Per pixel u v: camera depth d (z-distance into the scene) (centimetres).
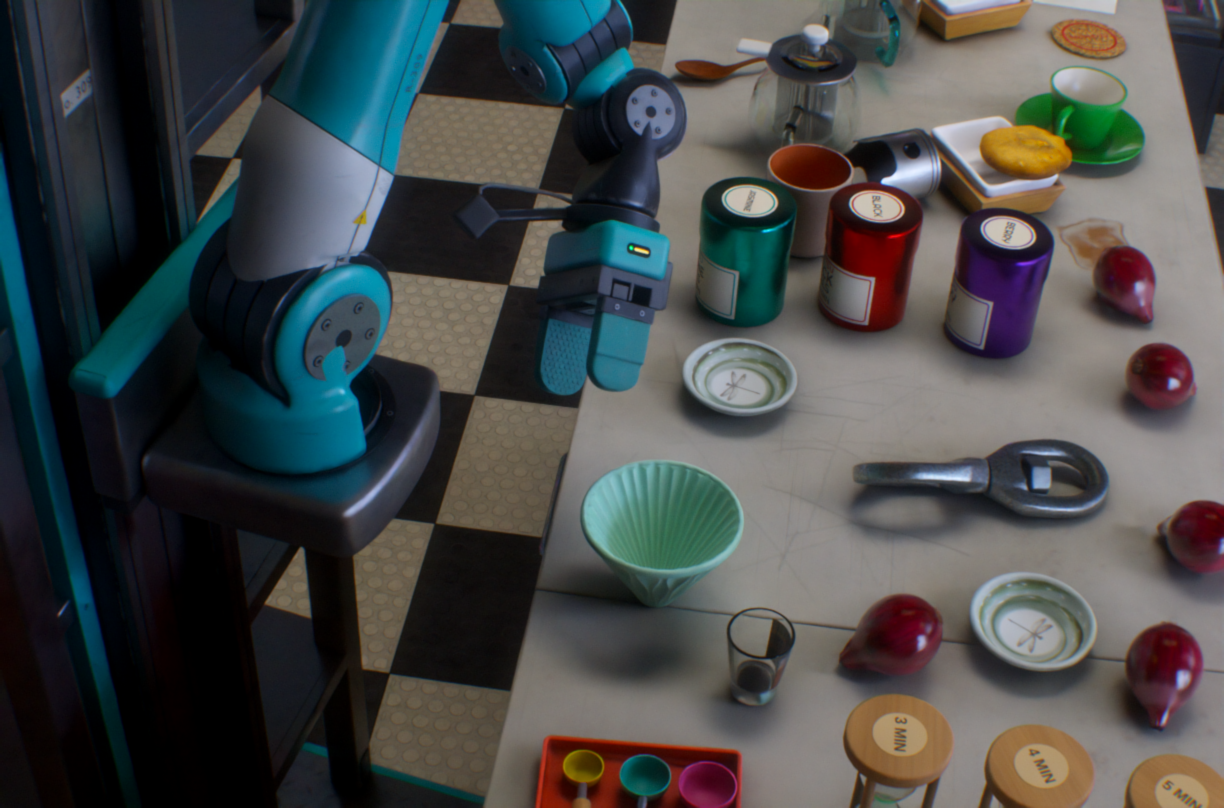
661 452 146.9
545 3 120.7
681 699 127.1
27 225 112.8
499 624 255.2
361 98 111.4
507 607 257.7
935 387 154.6
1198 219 176.6
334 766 212.0
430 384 130.8
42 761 137.9
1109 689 129.1
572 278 127.1
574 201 128.6
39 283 115.8
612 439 147.8
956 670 130.1
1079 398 154.3
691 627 132.4
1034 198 172.8
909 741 108.4
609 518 132.3
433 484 276.5
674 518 134.2
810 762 123.2
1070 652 130.1
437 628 254.0
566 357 131.4
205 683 160.7
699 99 189.1
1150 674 124.7
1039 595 134.4
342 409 120.2
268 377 117.0
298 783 214.6
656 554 134.8
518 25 123.2
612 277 124.0
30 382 119.0
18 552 123.3
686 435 148.6
